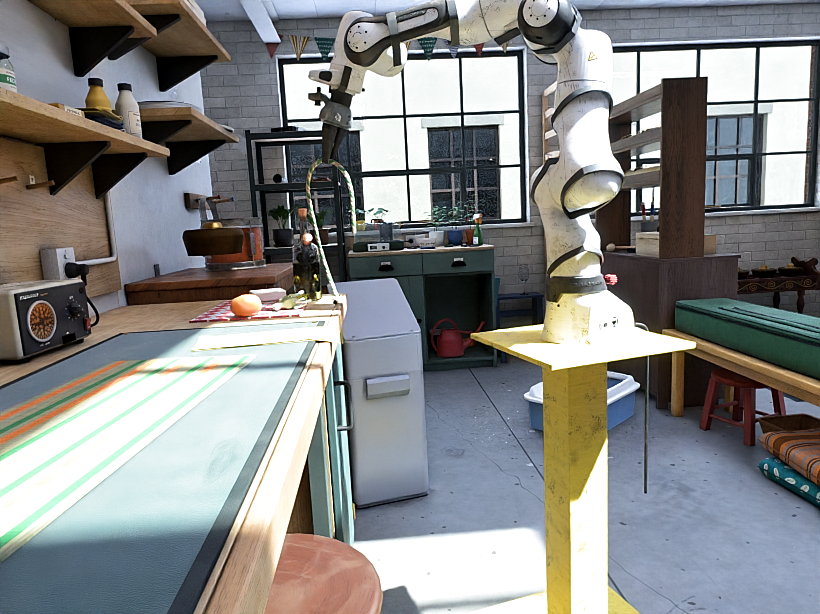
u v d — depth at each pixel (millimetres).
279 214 4034
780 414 2611
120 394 714
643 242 3201
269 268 2049
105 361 924
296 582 761
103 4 1337
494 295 3998
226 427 586
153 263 1951
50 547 375
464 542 1901
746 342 2361
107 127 1239
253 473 472
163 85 2103
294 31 4153
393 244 4010
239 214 4312
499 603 1593
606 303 1200
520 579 1693
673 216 2912
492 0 1199
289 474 501
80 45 1478
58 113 1044
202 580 331
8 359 951
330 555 817
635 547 1823
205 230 1766
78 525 402
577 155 1115
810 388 1965
